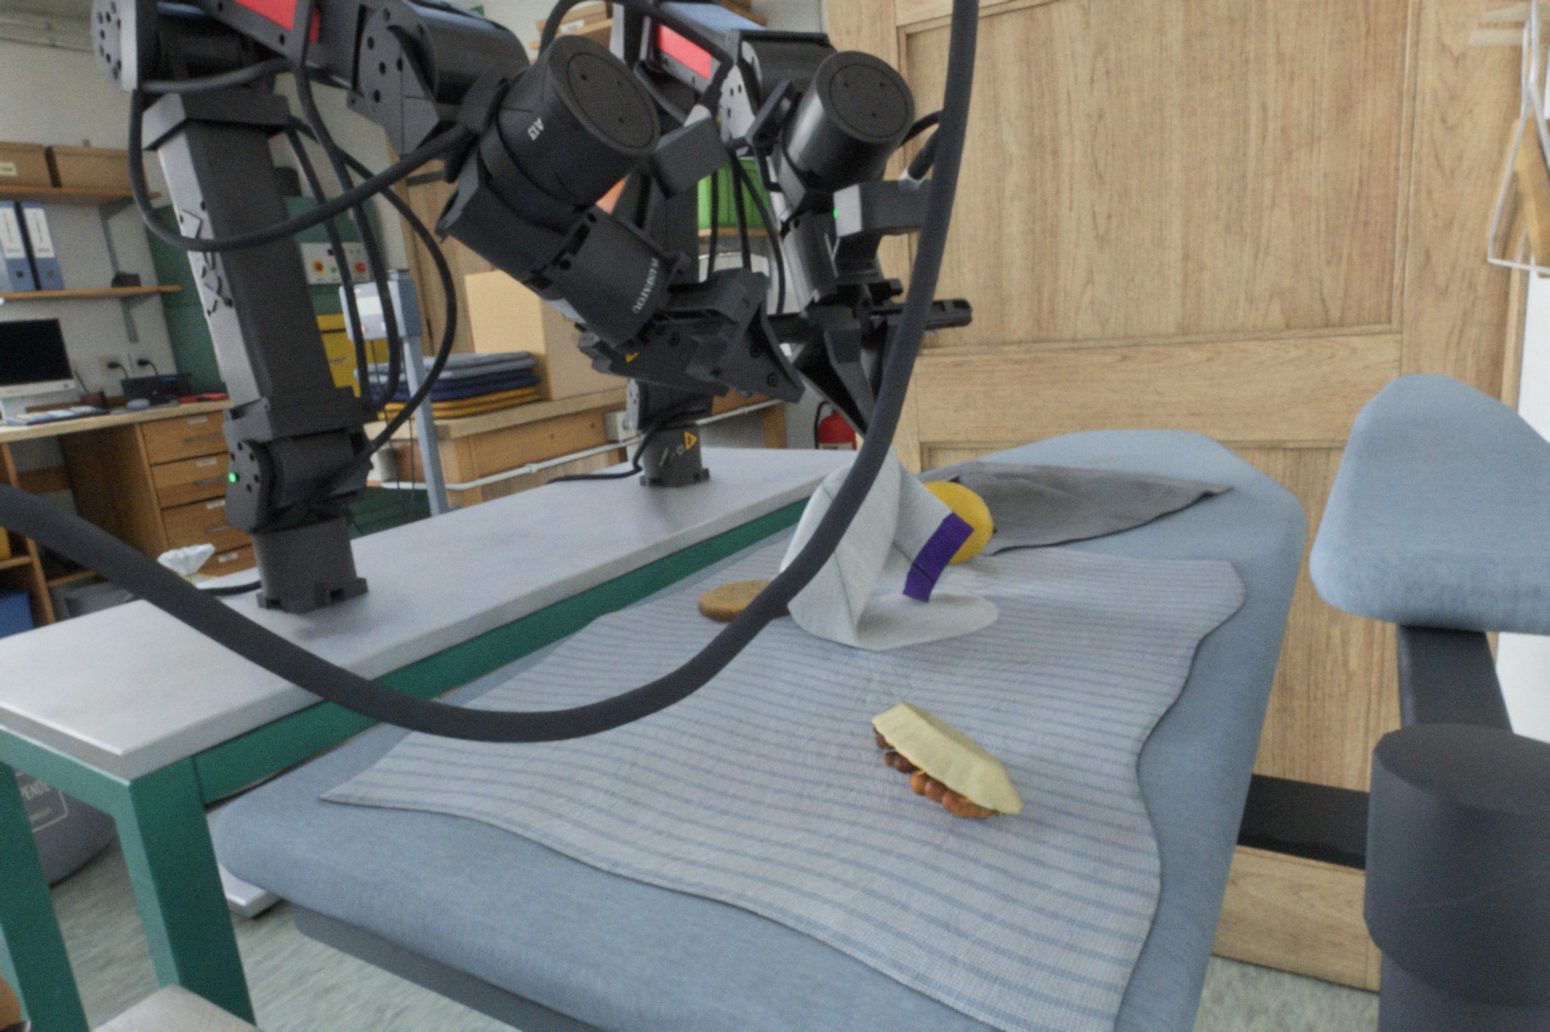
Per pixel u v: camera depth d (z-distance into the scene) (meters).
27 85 3.793
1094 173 1.400
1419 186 1.213
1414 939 0.201
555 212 0.458
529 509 0.936
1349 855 0.439
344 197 0.455
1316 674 1.418
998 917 0.312
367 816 0.416
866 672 0.520
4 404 3.637
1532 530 0.319
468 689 0.549
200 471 3.796
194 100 0.587
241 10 0.534
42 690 0.549
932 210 0.437
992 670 0.507
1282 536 0.699
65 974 0.675
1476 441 0.460
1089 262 1.432
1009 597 0.618
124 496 3.753
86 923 1.971
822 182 0.579
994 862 0.342
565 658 0.579
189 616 0.328
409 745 0.474
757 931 0.318
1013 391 1.521
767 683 0.517
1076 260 1.440
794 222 0.602
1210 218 1.343
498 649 0.642
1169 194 1.360
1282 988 1.510
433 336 4.482
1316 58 1.242
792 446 3.627
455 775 0.443
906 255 1.551
